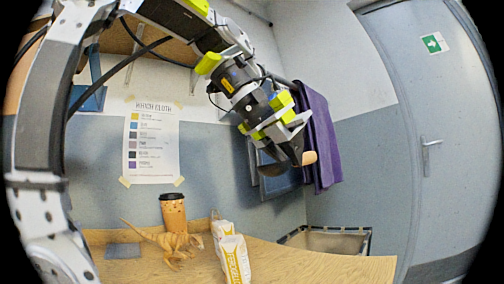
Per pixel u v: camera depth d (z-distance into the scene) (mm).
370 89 714
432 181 473
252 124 274
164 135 534
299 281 202
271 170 239
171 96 577
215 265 288
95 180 333
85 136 328
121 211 373
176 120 575
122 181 399
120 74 436
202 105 666
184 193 542
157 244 275
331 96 904
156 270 233
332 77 891
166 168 516
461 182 287
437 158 460
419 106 554
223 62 249
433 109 477
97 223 298
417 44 480
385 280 117
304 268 241
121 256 242
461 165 303
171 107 569
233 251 208
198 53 256
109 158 383
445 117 410
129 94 460
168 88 572
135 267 221
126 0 114
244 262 209
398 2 470
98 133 366
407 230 486
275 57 1153
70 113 83
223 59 243
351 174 803
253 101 260
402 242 488
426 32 389
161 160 510
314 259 266
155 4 135
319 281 187
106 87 392
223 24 196
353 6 734
